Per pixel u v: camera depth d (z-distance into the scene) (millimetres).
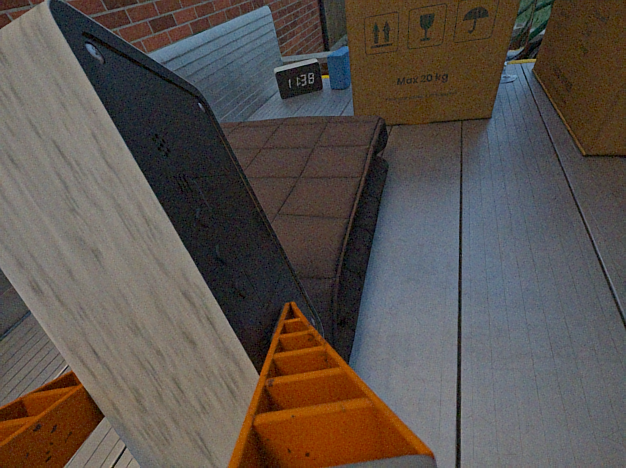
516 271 353
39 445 67
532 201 433
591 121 473
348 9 547
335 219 308
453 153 559
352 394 64
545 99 652
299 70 914
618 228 371
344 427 54
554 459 228
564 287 328
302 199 345
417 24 540
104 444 294
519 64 828
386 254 408
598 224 380
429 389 278
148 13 1687
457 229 419
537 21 4127
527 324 305
